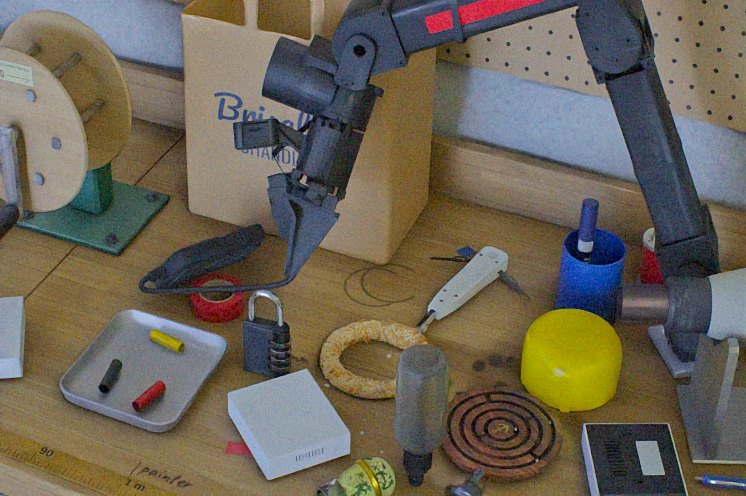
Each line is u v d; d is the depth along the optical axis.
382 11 1.329
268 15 1.677
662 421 1.404
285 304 1.541
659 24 1.522
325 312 1.532
